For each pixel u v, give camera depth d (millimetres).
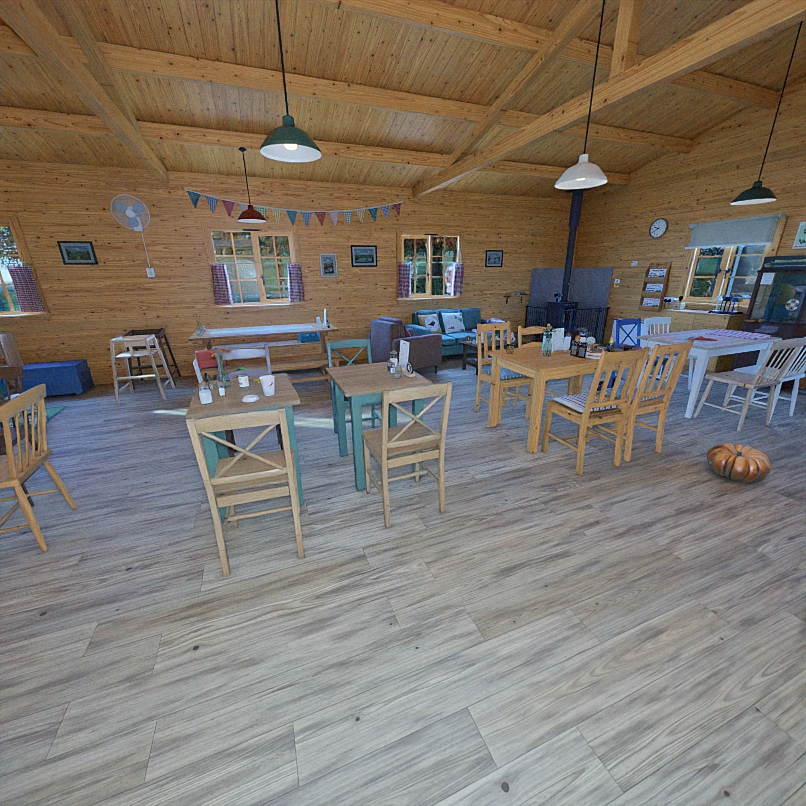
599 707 1295
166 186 4877
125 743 1214
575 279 7643
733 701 1308
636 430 3520
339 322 6261
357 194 5751
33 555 2042
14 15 1731
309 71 3473
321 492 2593
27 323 4790
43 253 4640
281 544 2099
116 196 4522
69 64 2200
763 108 4636
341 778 1123
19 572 1926
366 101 3743
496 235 6824
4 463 2104
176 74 3168
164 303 5268
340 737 1222
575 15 2901
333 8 2891
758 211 4815
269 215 5406
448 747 1192
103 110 2732
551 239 7281
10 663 1471
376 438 2355
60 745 1211
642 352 2529
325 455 3121
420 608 1687
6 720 1282
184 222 5065
